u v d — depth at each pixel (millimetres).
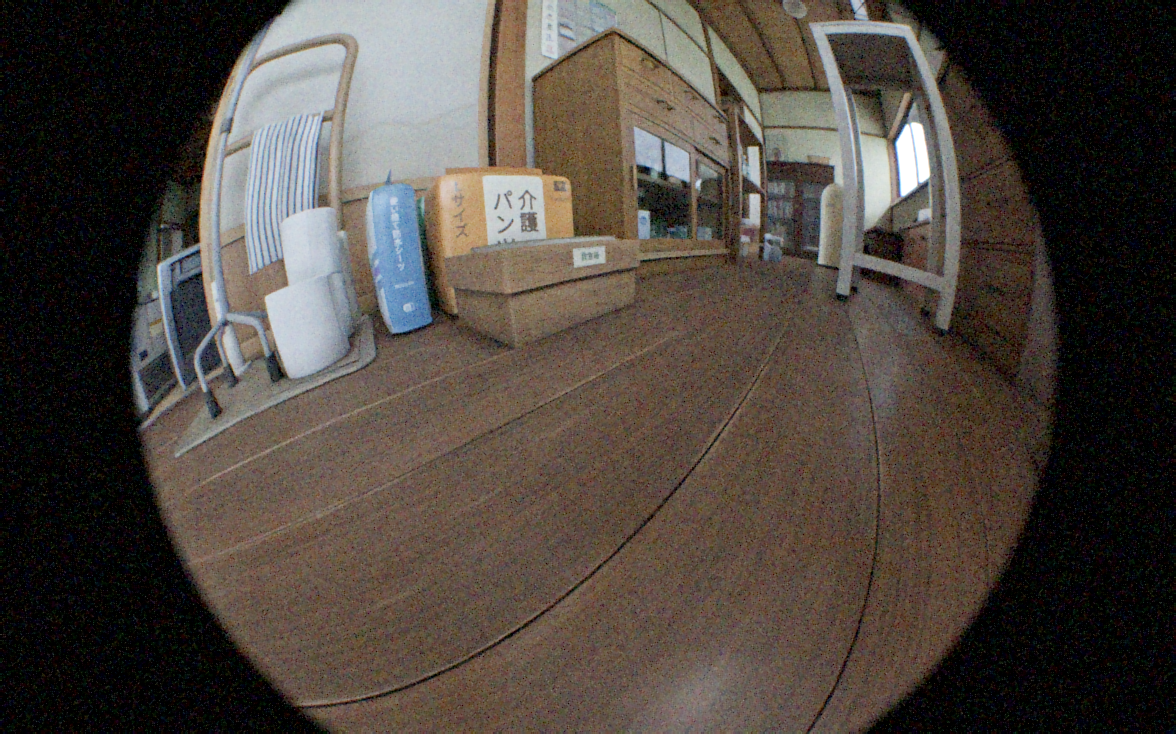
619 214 634
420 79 433
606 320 399
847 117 319
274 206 252
